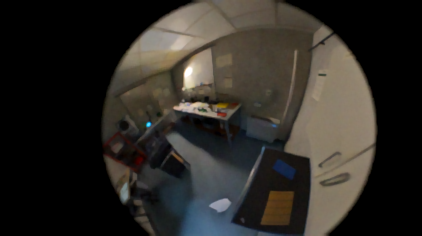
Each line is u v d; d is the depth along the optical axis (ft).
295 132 3.838
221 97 5.807
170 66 3.891
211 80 4.945
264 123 5.048
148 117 4.632
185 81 5.732
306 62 1.628
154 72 2.826
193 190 3.306
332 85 0.391
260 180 1.523
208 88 5.508
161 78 4.461
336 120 0.410
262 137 5.975
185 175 4.054
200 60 3.720
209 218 1.965
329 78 0.408
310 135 1.111
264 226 0.577
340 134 0.329
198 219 1.752
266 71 3.196
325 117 0.660
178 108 6.213
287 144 4.800
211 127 6.711
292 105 3.839
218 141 6.651
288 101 3.656
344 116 0.273
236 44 2.372
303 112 3.028
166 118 7.571
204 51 3.048
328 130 0.570
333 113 0.467
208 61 3.710
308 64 1.637
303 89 2.782
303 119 2.969
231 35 1.897
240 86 4.575
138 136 2.876
